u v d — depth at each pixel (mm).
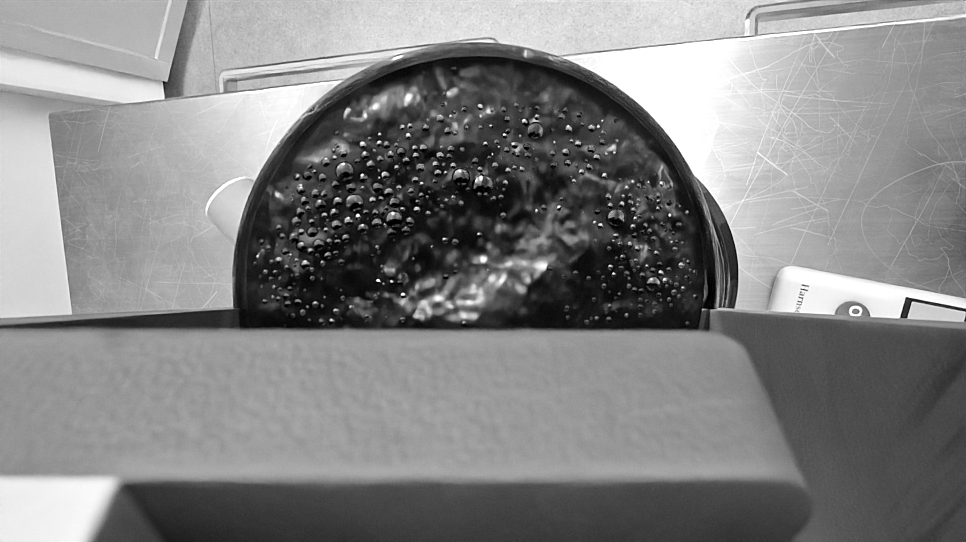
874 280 363
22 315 1161
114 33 1315
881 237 359
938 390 52
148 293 529
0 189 1126
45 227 1207
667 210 104
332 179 101
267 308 104
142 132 509
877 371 61
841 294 348
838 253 367
